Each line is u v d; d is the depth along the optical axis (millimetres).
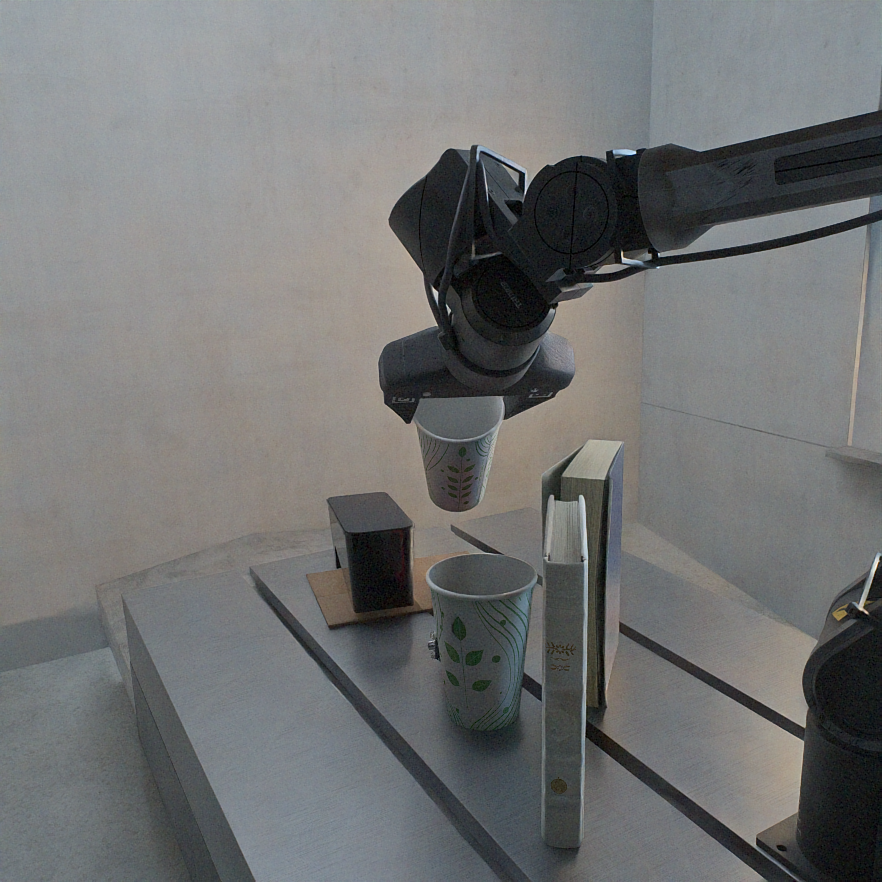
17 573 1340
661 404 1847
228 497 1483
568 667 467
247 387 1461
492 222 492
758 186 412
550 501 558
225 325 1422
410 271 1567
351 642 748
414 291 1579
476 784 554
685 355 1765
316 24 1396
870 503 1438
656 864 481
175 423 1414
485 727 611
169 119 1317
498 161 506
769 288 1558
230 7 1327
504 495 1773
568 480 603
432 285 529
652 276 1818
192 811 649
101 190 1290
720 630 753
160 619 801
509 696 610
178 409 1412
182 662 720
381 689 670
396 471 1636
